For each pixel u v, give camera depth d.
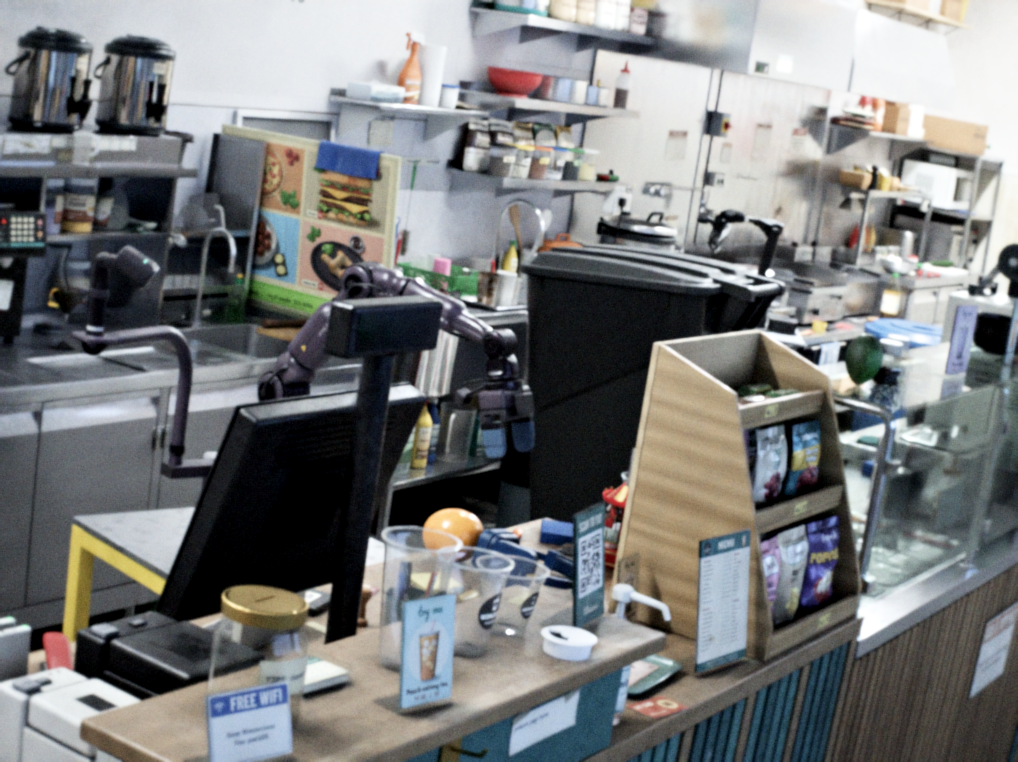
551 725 2.291
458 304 3.165
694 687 2.749
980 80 11.617
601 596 2.425
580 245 7.813
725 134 9.084
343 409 2.376
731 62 7.615
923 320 10.410
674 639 2.968
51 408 4.537
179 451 3.306
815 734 3.197
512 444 6.658
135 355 5.127
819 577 3.168
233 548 2.341
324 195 5.793
